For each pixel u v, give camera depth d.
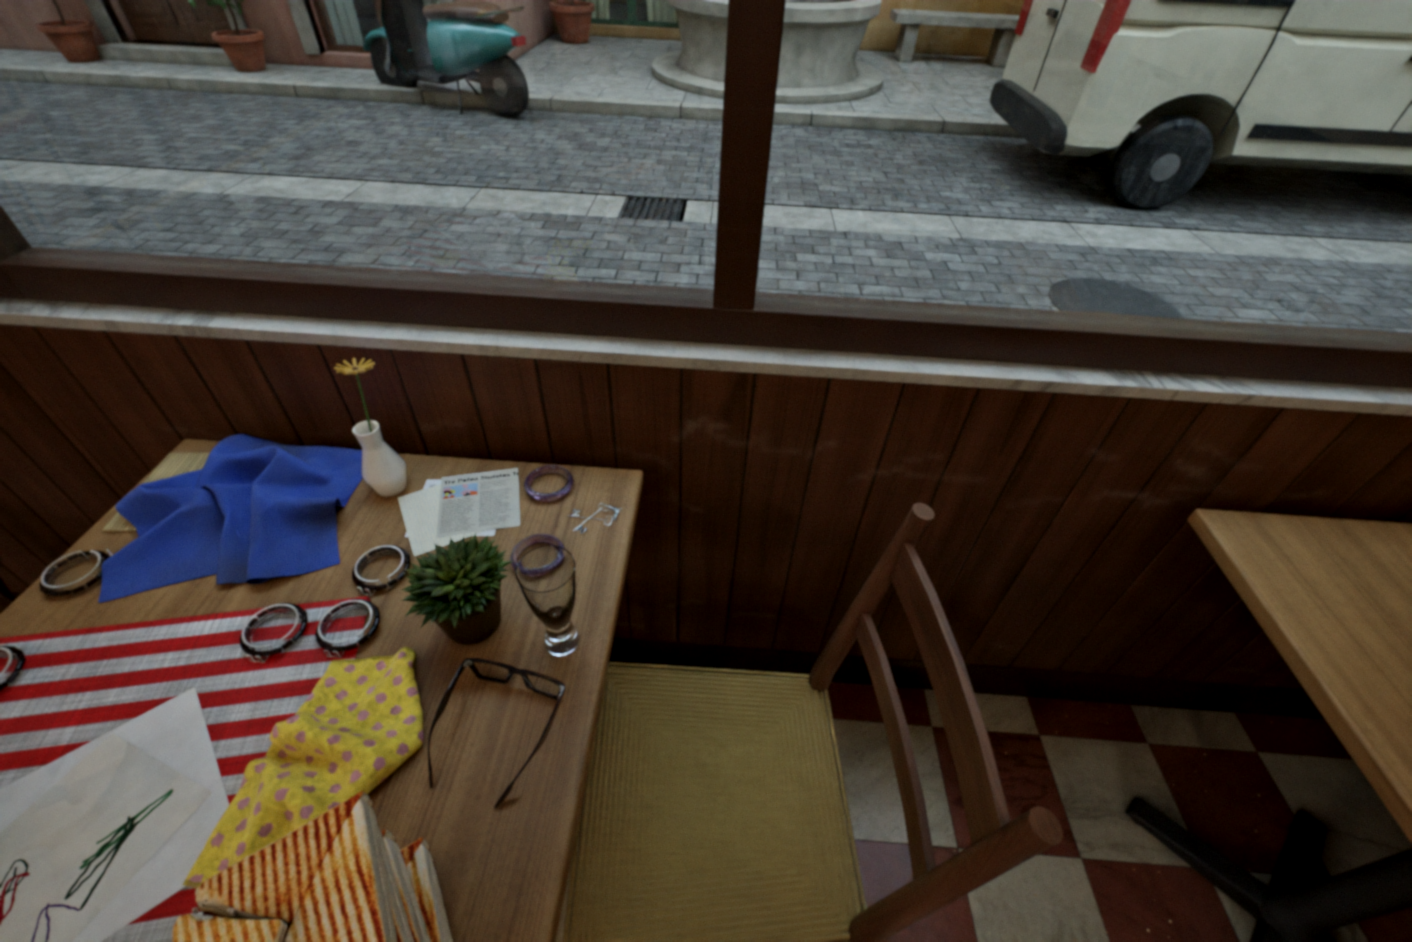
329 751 0.612
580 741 0.660
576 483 0.946
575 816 0.610
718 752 0.933
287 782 0.589
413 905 0.474
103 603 0.763
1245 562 0.877
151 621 0.746
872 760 1.376
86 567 0.801
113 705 0.669
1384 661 0.767
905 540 0.755
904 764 0.719
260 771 0.606
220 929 0.396
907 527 0.746
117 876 0.555
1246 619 1.233
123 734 0.647
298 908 0.410
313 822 0.442
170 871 0.560
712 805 0.878
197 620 0.749
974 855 0.549
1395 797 0.656
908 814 0.700
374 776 0.609
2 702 0.667
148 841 0.576
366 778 0.604
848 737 1.412
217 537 0.836
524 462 0.977
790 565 1.210
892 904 0.673
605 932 0.765
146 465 1.128
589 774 0.901
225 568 0.790
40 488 1.189
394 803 0.610
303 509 0.843
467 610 0.670
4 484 1.190
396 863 0.490
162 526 0.815
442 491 0.921
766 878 0.815
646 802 0.878
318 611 0.764
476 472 0.956
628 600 1.328
